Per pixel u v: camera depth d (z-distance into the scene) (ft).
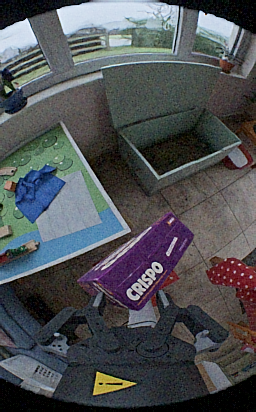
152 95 1.743
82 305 2.861
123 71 1.121
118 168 3.563
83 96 1.482
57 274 3.063
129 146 2.294
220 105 2.793
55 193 1.449
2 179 1.574
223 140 2.671
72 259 3.140
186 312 0.300
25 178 1.455
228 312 2.539
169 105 2.120
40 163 1.580
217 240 3.087
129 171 3.491
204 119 2.723
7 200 1.501
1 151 1.597
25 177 1.450
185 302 2.776
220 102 2.628
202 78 1.454
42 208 1.422
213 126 2.641
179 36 0.618
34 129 1.633
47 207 1.445
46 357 1.028
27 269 1.314
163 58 1.246
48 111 1.460
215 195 3.324
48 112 1.477
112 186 3.469
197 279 2.906
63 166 1.550
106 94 1.488
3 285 2.006
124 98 1.646
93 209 1.429
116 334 0.218
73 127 2.034
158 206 3.327
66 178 1.513
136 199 3.381
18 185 1.517
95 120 2.106
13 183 1.434
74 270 3.081
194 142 3.439
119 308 2.826
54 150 1.609
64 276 3.050
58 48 0.619
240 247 2.997
